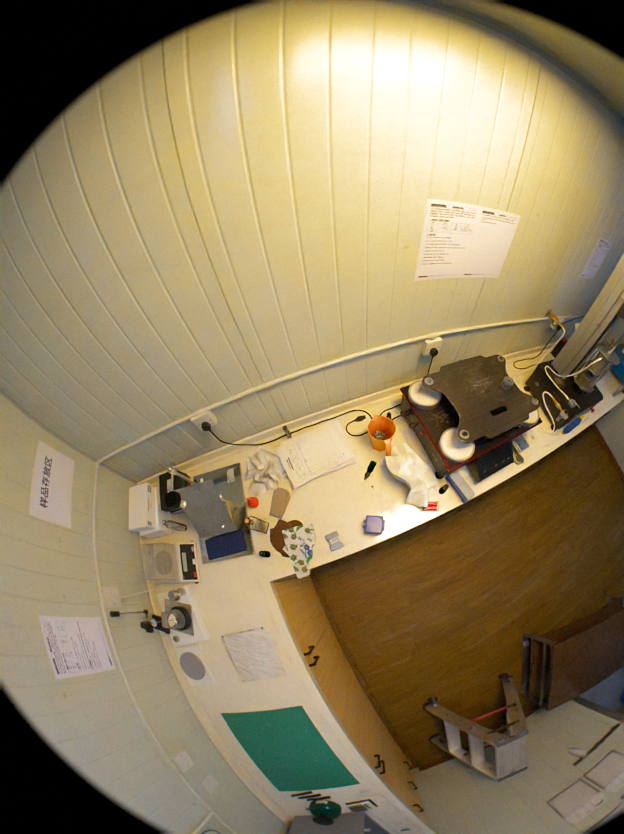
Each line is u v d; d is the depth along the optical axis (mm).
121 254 292
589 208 568
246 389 904
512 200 547
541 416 1330
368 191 458
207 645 719
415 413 1091
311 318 768
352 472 1146
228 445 1128
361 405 1313
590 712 611
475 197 529
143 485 867
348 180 415
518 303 1073
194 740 337
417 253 684
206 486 849
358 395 1262
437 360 1266
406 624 1537
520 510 1952
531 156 379
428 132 320
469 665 1352
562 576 1654
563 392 1156
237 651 728
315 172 370
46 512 347
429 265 739
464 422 954
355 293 748
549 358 1583
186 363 670
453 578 1703
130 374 567
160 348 572
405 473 1144
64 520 429
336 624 1523
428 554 1792
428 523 1905
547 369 1228
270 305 659
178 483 960
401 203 513
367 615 1566
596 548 1744
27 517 247
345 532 1021
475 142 350
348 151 342
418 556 1785
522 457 1173
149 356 567
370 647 1445
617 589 1510
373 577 1704
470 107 241
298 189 396
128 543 770
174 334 566
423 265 732
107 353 459
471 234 659
